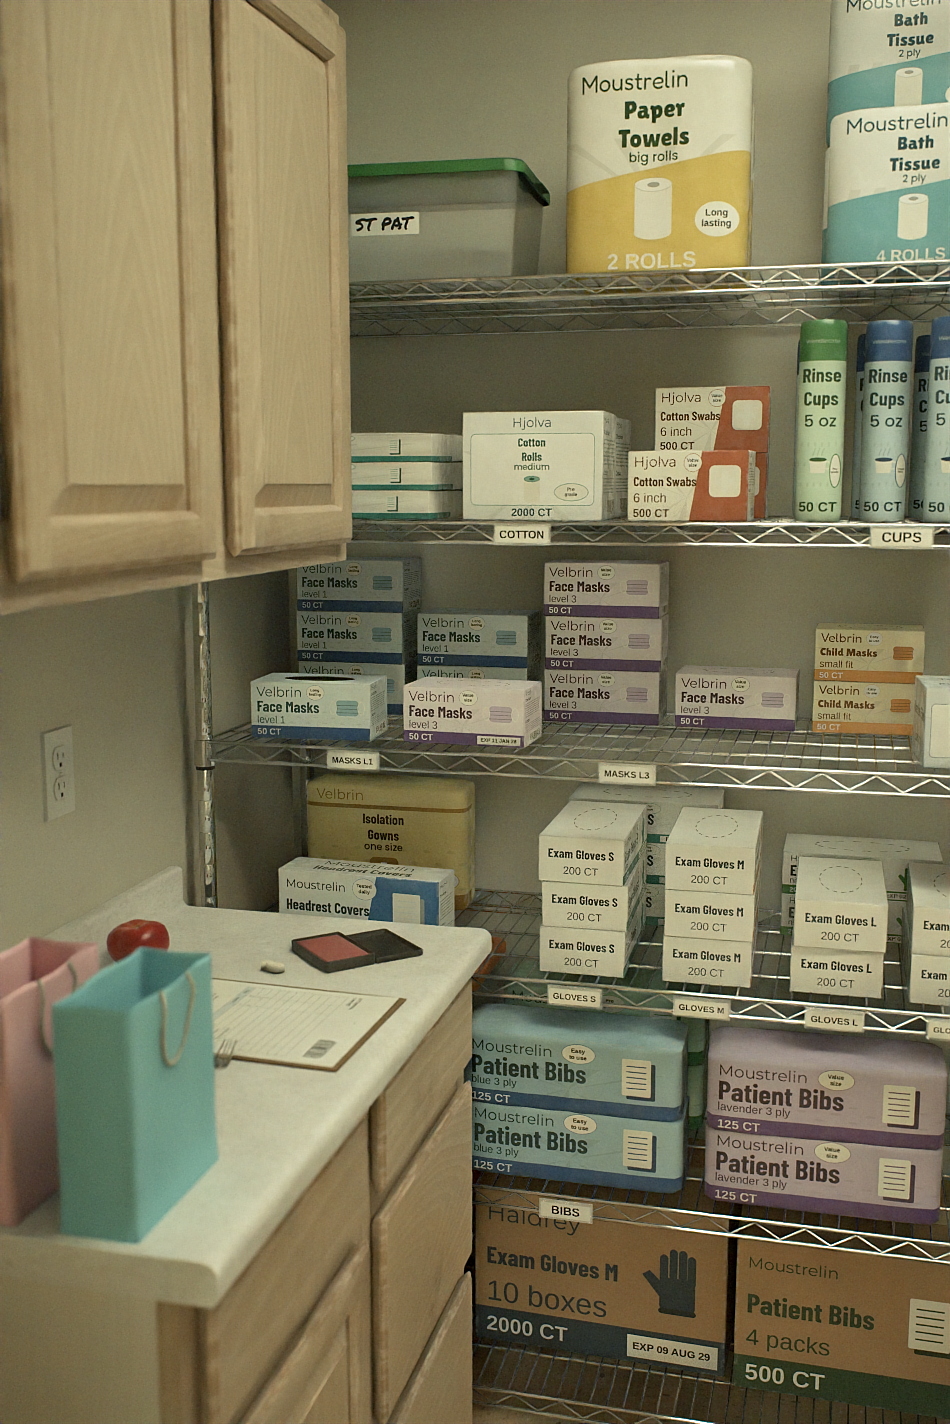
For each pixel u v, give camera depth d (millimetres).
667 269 1953
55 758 1831
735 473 1956
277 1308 1353
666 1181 2132
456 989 1871
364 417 2501
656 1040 2129
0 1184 1232
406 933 2033
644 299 2216
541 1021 2203
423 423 2476
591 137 1953
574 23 2316
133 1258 1189
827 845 2312
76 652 1883
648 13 2285
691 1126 2342
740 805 2435
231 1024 1683
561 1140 2162
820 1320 2163
